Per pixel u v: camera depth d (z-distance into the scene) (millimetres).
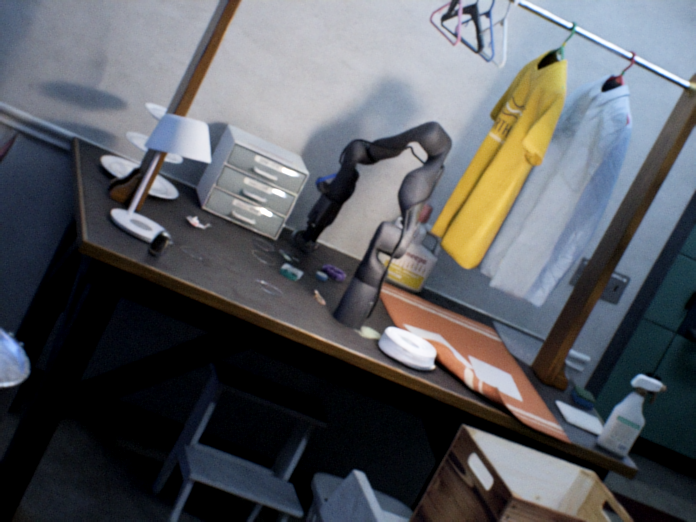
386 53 5834
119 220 5002
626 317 6307
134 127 5756
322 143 5894
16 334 5764
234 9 5093
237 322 4950
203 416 5569
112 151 5752
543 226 5492
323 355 5032
